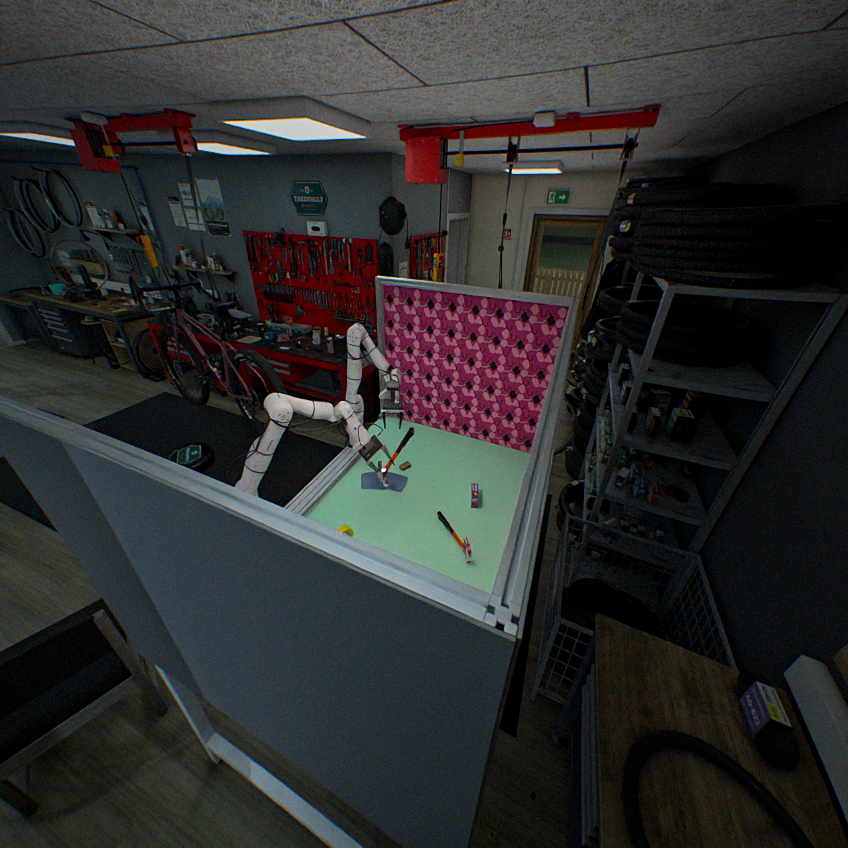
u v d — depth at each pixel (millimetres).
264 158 3813
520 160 3682
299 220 3957
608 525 2336
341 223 3768
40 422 755
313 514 1913
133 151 4323
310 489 2015
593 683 1385
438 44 1057
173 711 1956
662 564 2217
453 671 479
